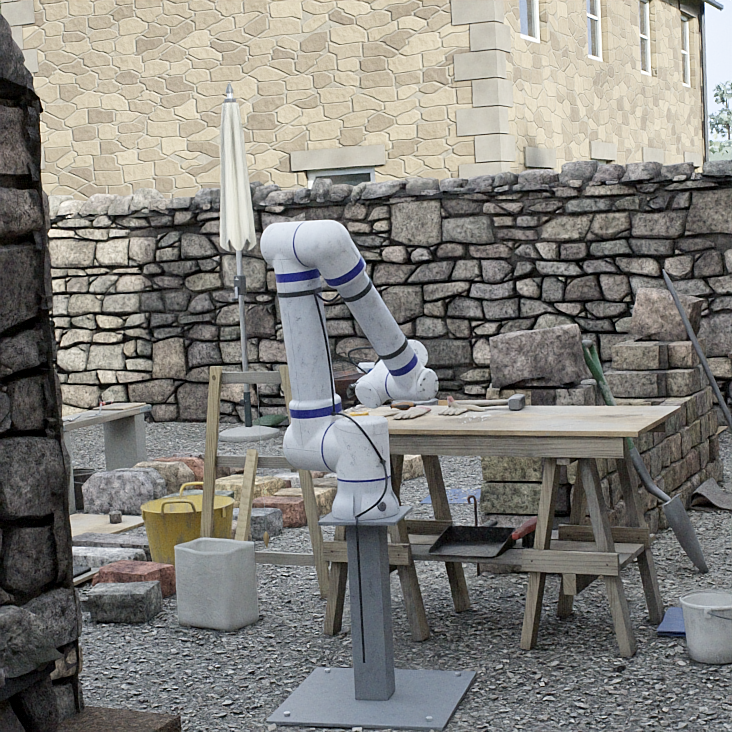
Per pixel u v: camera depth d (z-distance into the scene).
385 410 5.452
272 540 6.864
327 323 10.878
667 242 9.773
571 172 10.030
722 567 5.874
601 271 9.979
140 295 11.552
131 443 8.343
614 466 6.034
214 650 5.097
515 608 5.437
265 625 5.383
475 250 10.337
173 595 5.909
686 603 4.652
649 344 7.576
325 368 4.431
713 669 4.570
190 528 6.125
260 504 7.156
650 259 9.828
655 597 5.109
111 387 11.721
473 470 8.488
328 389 4.443
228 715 4.398
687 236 9.757
